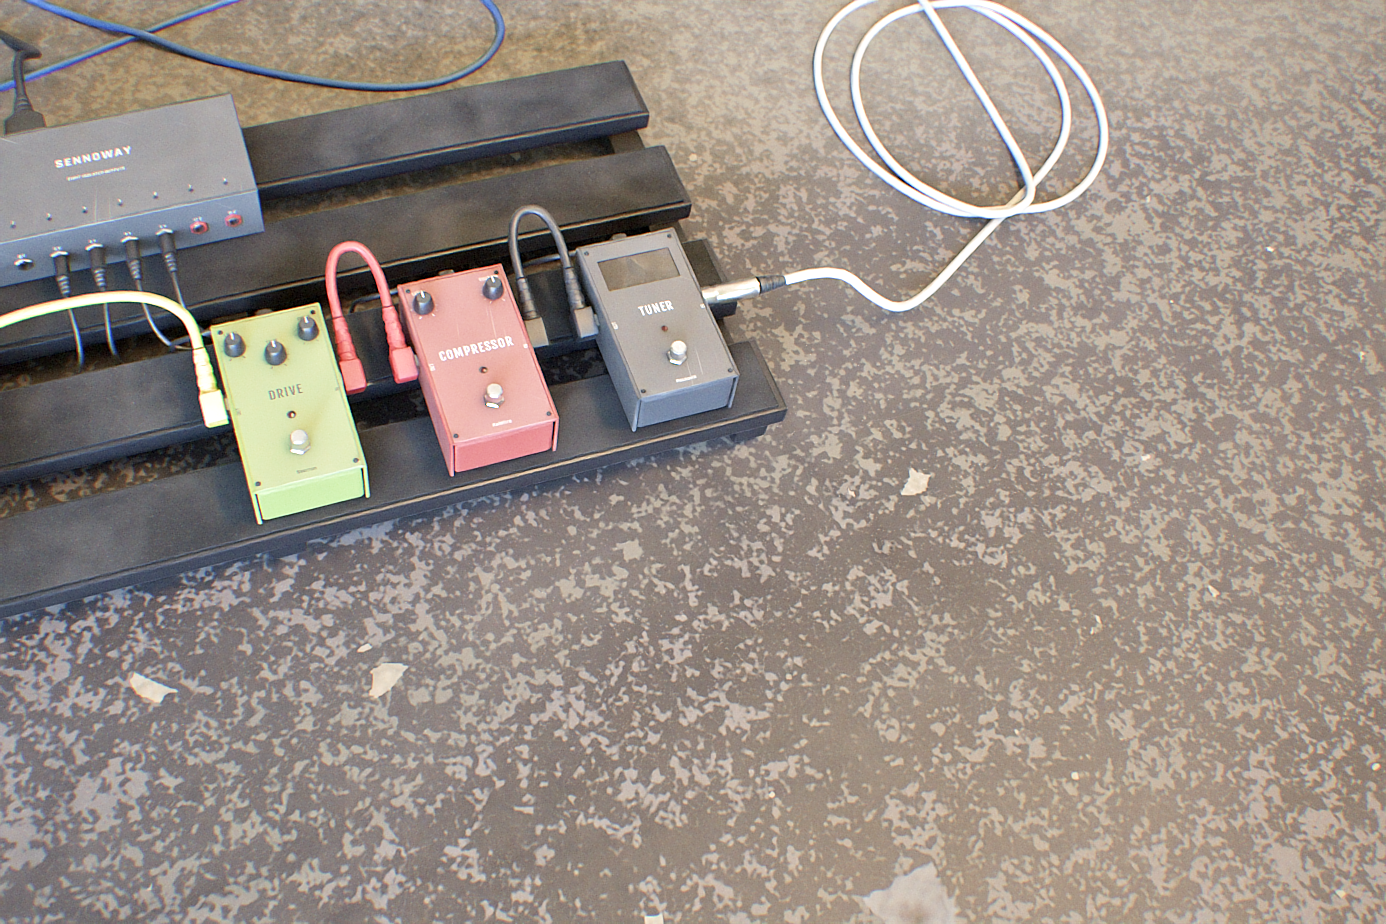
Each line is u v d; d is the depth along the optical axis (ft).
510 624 2.954
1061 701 3.025
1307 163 3.961
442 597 2.964
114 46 3.594
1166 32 4.160
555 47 3.797
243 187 3.066
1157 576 3.212
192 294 3.080
